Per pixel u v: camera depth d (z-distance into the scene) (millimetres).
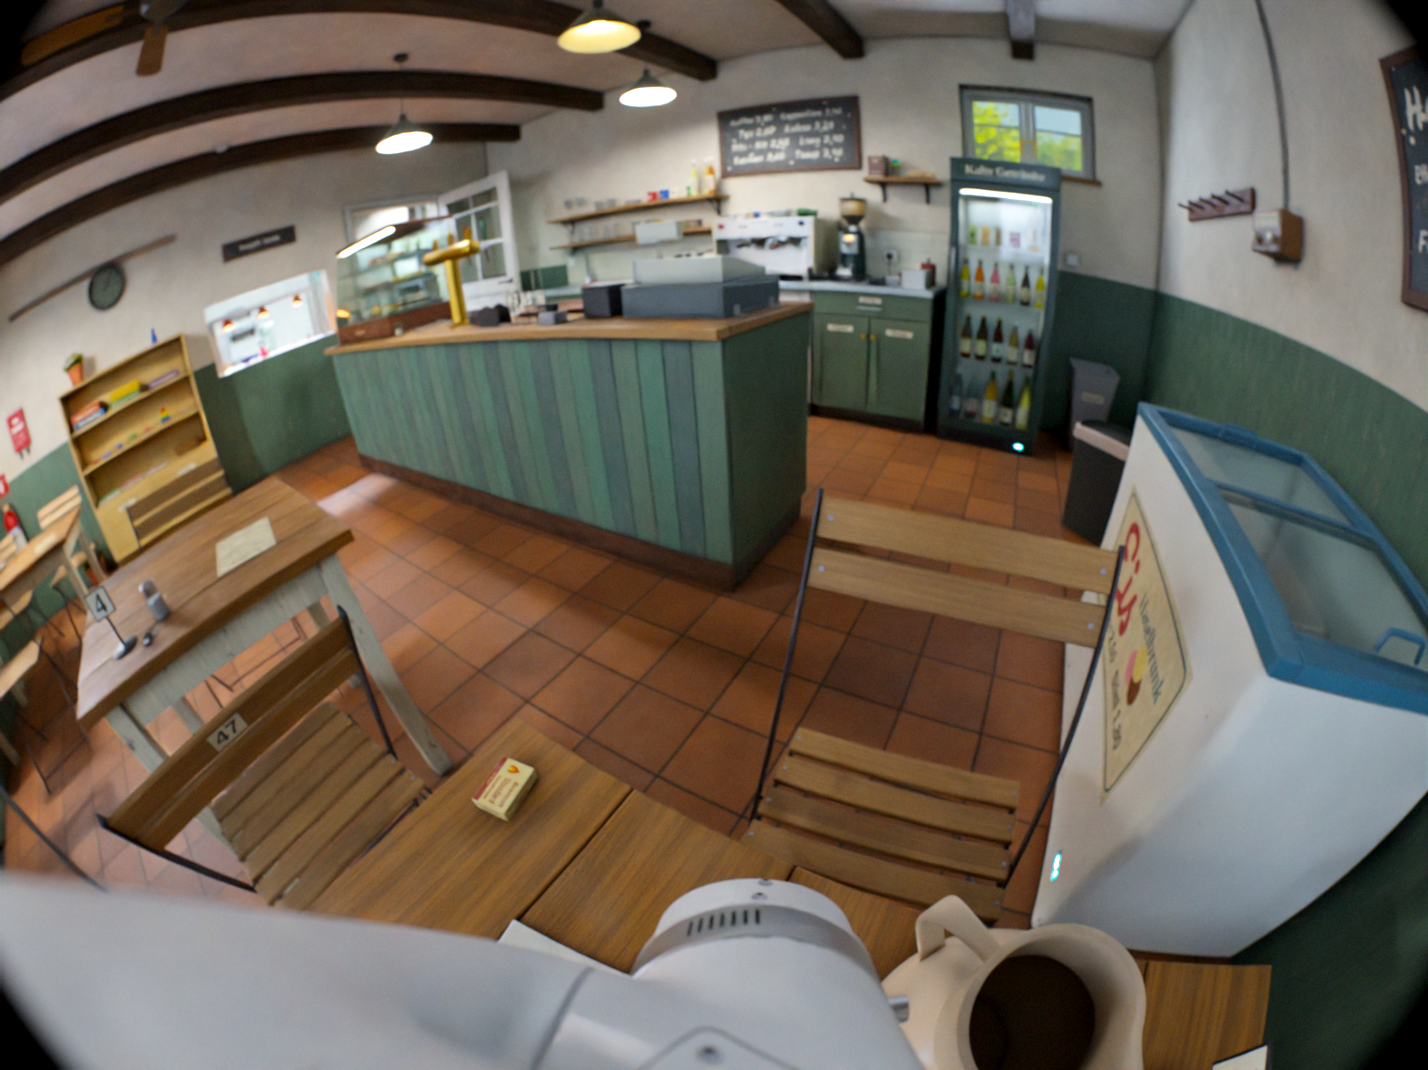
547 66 2644
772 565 1987
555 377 1827
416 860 331
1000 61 2061
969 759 1165
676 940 112
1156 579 752
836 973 91
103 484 2035
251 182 2469
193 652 609
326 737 765
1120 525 1074
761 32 2397
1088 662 1082
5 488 1131
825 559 672
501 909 304
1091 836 656
